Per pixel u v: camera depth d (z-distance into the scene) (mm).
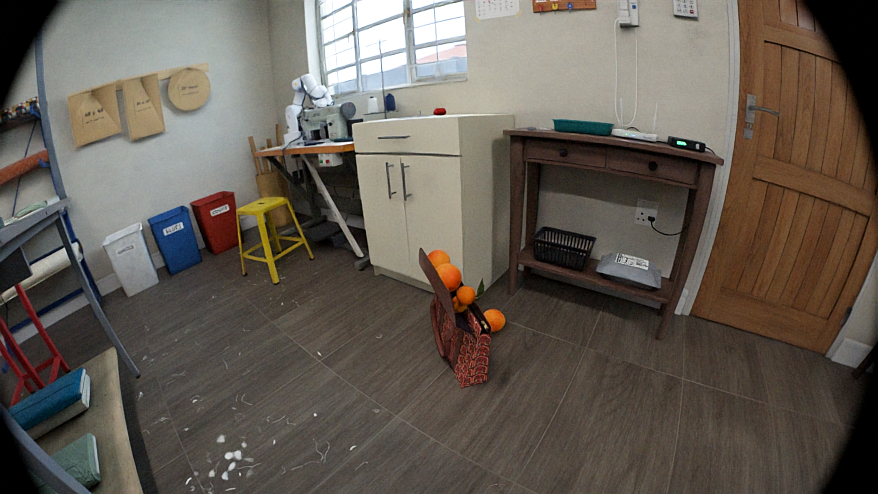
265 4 2176
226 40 2053
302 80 1856
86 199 1505
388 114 1916
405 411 977
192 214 2344
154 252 2111
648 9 826
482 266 1518
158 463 685
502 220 1581
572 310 1401
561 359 1130
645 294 1118
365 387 1079
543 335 1268
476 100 1522
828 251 659
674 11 751
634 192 1227
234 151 2518
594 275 1287
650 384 939
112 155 1606
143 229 1988
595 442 786
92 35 1090
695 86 861
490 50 1345
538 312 1413
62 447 448
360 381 1106
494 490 703
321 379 1114
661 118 1016
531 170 1419
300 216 3020
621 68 1027
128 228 1826
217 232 2245
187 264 2086
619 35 960
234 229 2373
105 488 406
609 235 1385
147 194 1952
